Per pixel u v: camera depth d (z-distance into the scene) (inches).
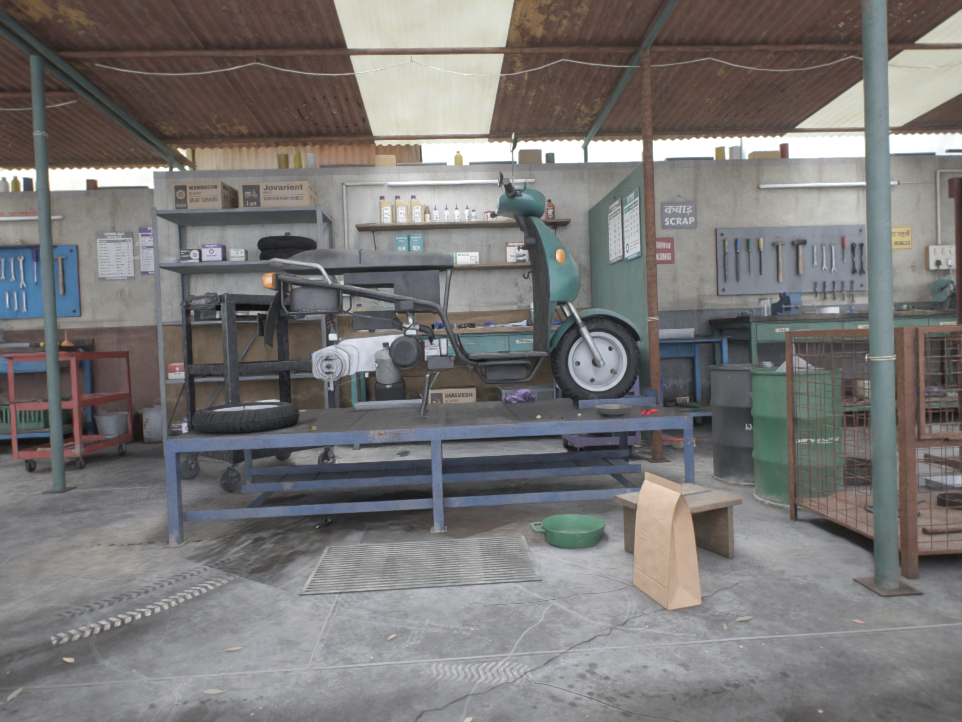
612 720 45.65
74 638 62.05
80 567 82.92
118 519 106.27
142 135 174.83
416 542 87.12
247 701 49.90
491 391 191.39
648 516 67.59
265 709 48.70
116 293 202.98
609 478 122.99
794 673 50.97
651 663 53.35
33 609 69.70
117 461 163.71
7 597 73.48
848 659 52.80
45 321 128.92
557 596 67.88
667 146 203.88
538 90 162.51
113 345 203.27
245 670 54.73
